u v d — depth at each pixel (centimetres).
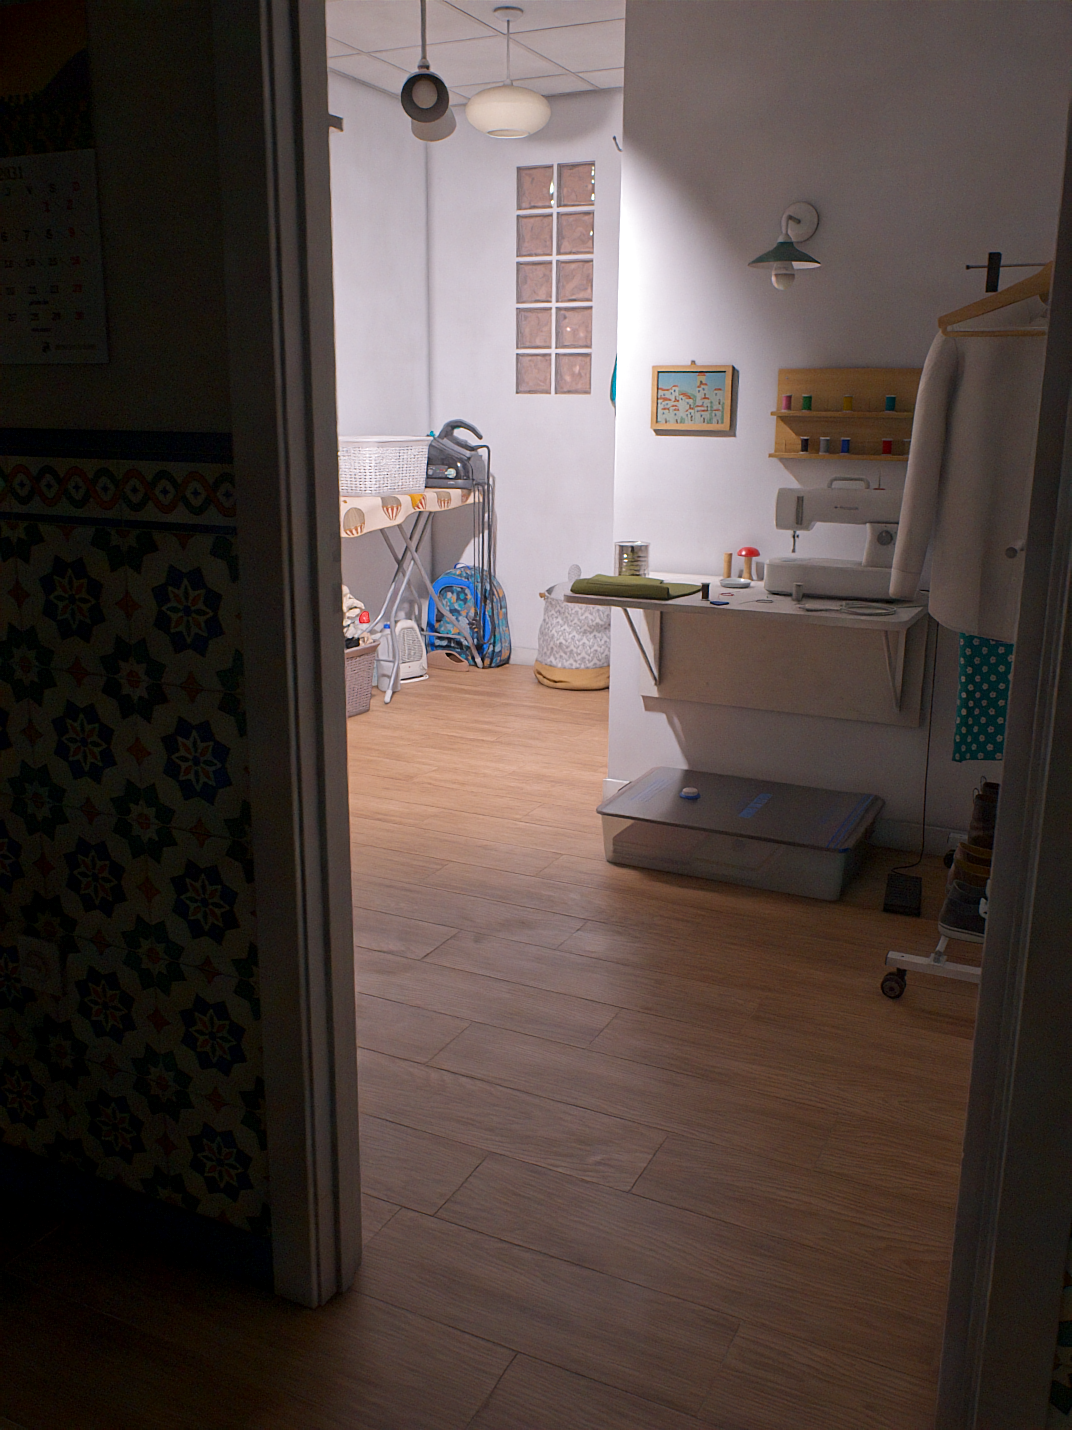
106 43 147.0
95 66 148.4
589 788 414.3
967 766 347.7
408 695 542.6
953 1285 144.8
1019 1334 129.8
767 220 340.2
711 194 345.3
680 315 356.3
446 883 331.6
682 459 365.1
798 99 330.2
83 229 153.9
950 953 292.1
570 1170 208.3
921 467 260.9
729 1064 242.1
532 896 323.4
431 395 599.8
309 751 158.5
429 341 594.1
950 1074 239.2
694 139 344.2
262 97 138.1
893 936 301.1
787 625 360.1
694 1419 157.5
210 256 147.0
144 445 156.7
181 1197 184.6
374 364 555.4
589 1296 178.9
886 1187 204.5
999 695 297.7
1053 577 117.1
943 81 314.2
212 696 161.2
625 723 391.5
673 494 368.6
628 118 351.0
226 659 158.9
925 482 261.2
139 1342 169.4
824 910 316.2
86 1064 187.6
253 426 148.1
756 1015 261.6
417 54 480.5
